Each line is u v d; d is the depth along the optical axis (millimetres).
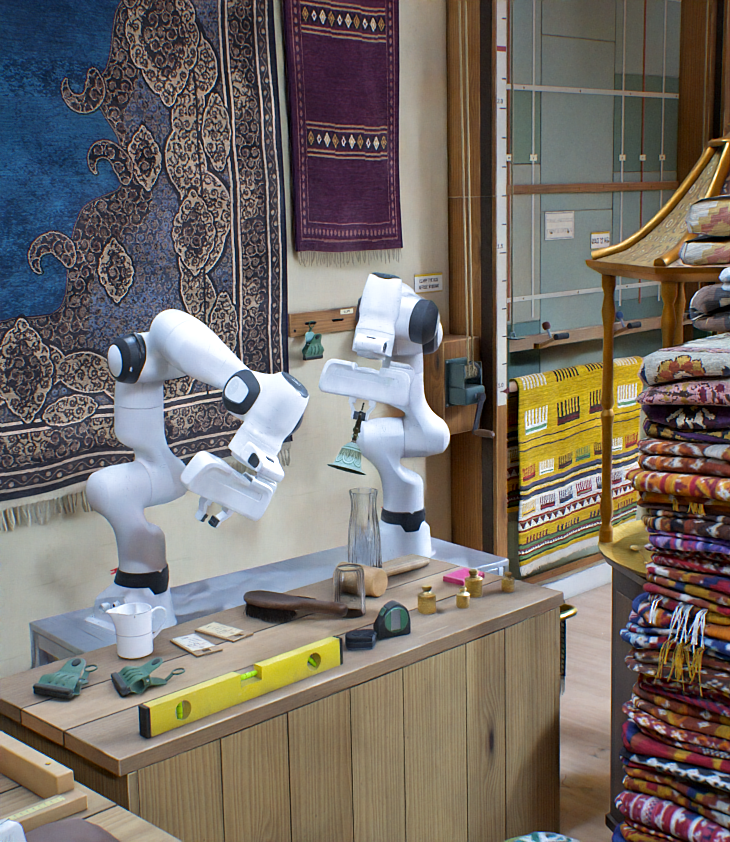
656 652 1993
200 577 4164
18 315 3552
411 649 2518
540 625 2803
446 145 4745
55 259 3609
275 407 2451
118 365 2775
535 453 4975
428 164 4690
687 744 1971
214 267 4009
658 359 1892
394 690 2495
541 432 4987
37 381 3612
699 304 2061
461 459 4911
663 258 2864
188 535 4111
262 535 4330
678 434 1918
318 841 2394
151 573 2984
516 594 2839
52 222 3589
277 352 4209
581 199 5333
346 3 4278
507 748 2768
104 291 3741
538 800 2869
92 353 3735
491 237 4655
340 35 4274
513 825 2814
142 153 3780
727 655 1904
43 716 2233
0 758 2104
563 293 5315
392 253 4537
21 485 3621
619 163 5489
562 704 4446
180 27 3828
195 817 2180
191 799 2169
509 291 5072
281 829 2324
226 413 4109
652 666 1999
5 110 3459
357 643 2512
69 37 3571
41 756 2050
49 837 1808
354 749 2435
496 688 2719
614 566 3283
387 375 2814
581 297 5408
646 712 2027
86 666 2413
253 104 4035
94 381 3751
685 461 1888
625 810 2042
